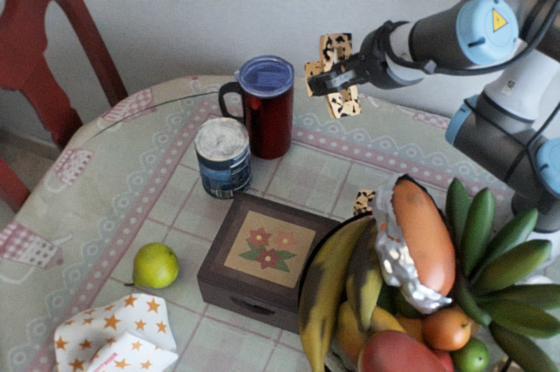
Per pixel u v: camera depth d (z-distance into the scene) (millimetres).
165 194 1016
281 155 1046
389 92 1162
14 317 885
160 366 800
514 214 885
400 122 1100
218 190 979
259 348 861
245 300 831
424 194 752
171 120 1111
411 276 692
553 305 689
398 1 986
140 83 1466
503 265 686
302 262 834
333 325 711
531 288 706
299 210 884
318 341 695
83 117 1712
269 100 913
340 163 1051
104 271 933
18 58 965
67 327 821
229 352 858
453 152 1063
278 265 832
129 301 844
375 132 1090
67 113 1124
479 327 748
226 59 1272
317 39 1126
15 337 867
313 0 1055
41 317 888
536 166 792
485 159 853
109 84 1258
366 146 1072
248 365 847
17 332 871
